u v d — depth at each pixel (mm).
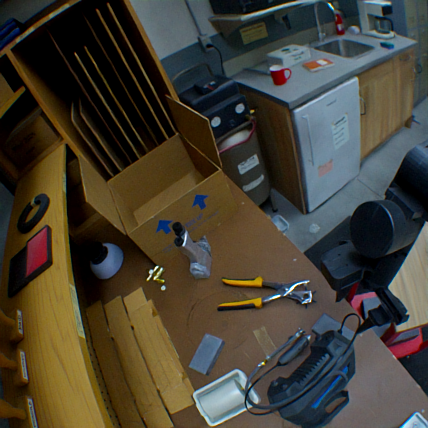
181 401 541
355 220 276
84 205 1080
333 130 1460
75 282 879
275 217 1899
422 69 1862
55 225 508
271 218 1968
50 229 495
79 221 1107
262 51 1588
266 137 1687
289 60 1442
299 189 1708
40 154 862
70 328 332
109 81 1273
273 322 638
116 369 642
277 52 1504
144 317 727
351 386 465
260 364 549
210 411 479
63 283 393
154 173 1032
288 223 1828
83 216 1105
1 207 705
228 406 482
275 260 747
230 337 650
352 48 1587
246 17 1058
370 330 530
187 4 1194
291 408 378
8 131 892
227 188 823
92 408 244
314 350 484
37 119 783
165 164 1034
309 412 381
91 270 900
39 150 851
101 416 237
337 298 411
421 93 2072
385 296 310
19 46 634
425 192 237
